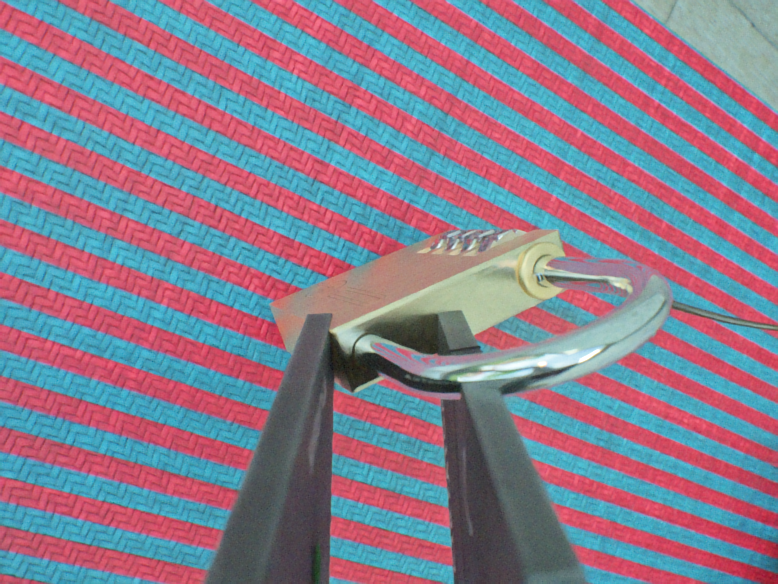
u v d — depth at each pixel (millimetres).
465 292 117
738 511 218
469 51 164
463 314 114
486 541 65
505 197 172
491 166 170
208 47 141
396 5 156
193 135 142
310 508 76
